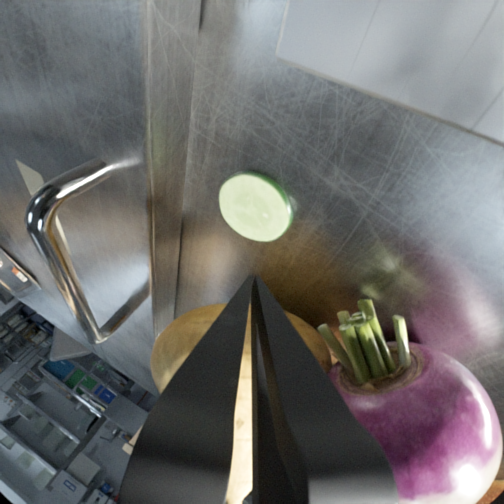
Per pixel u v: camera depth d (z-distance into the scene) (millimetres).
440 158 102
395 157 108
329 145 117
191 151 154
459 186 104
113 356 621
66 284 157
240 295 102
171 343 159
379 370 132
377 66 81
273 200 142
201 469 51
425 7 69
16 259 489
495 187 99
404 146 105
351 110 105
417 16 70
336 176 124
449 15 68
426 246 125
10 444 3392
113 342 378
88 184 133
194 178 165
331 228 143
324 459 57
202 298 253
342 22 78
